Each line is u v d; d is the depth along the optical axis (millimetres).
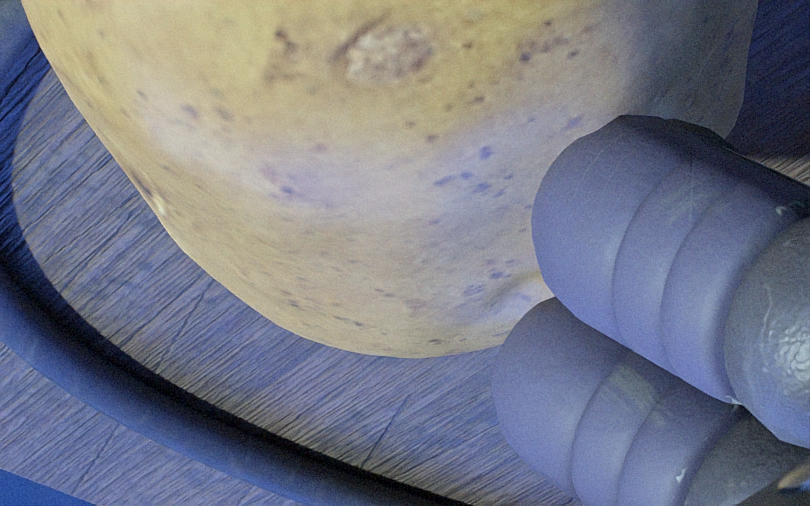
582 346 148
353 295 190
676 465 141
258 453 345
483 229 178
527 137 165
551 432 148
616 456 144
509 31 156
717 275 125
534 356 150
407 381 331
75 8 165
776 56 259
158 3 157
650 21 163
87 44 166
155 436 336
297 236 177
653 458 142
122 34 161
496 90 160
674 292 127
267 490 350
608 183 133
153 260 308
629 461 143
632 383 145
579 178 135
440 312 194
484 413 338
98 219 300
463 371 327
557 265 136
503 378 152
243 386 336
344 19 154
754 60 260
